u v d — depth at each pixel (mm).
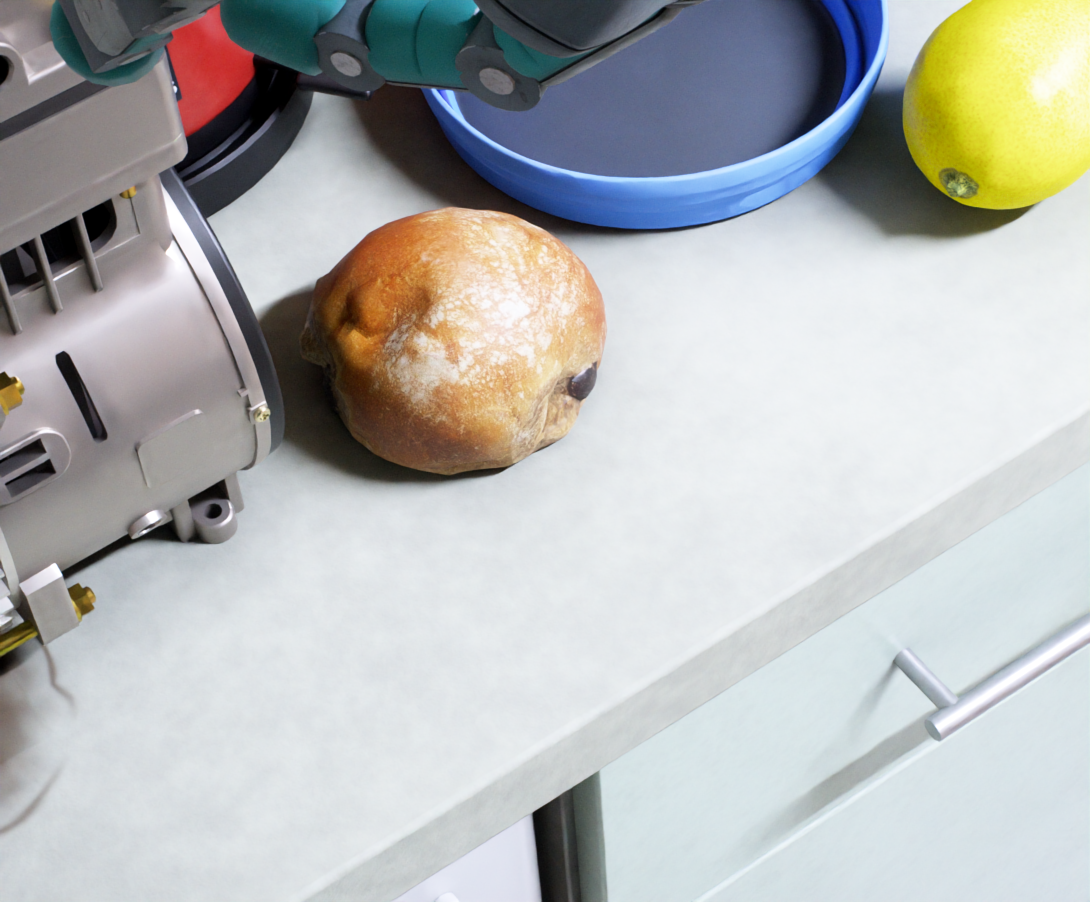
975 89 897
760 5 1012
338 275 880
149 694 837
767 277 932
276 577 862
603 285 933
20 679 842
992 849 1172
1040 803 1169
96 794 815
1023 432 885
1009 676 951
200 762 820
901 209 949
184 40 916
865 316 919
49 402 761
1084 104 901
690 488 877
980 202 917
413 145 980
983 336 911
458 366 849
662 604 849
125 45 454
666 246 943
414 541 869
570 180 922
